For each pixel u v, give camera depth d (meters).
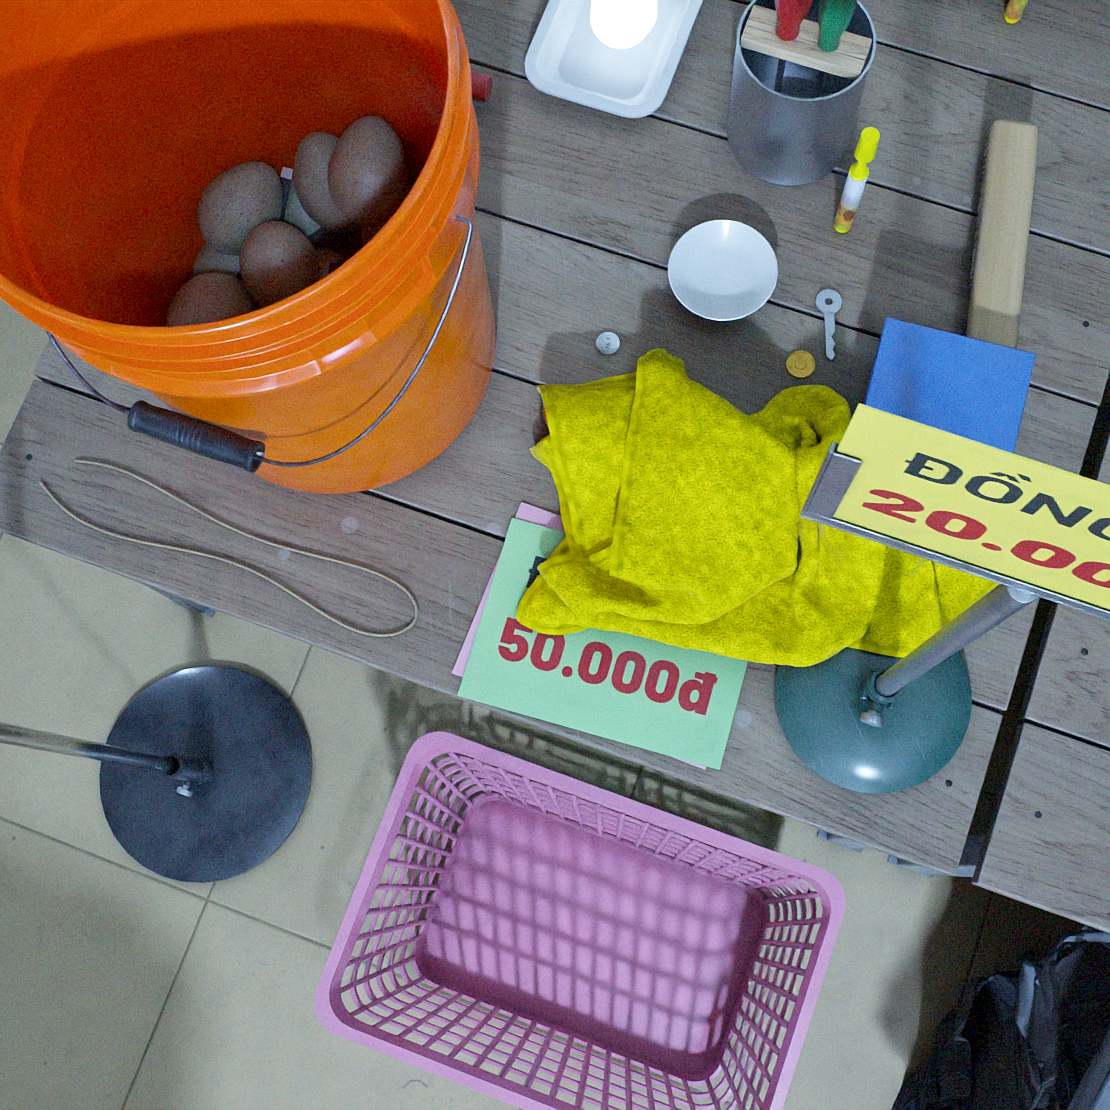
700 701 1.008
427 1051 1.148
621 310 1.087
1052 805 0.984
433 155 0.698
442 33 0.744
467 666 1.021
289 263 0.974
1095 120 1.110
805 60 0.990
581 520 1.025
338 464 0.973
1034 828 0.980
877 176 1.105
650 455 0.991
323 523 1.056
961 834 0.982
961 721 0.989
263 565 1.050
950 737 0.986
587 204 1.110
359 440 0.848
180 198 1.006
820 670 0.998
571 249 1.101
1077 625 1.014
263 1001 1.406
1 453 1.081
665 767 1.002
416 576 1.043
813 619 0.982
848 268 1.088
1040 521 0.511
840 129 1.040
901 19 1.139
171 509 1.064
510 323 1.088
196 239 1.054
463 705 1.470
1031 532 0.526
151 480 1.070
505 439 1.065
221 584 1.048
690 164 1.115
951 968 1.386
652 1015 1.384
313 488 1.039
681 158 1.117
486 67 1.151
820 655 0.980
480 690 1.016
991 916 1.396
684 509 0.981
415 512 1.055
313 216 1.009
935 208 1.097
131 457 1.075
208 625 1.502
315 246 1.041
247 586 1.047
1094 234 1.086
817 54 0.986
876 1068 1.367
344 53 0.904
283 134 1.009
